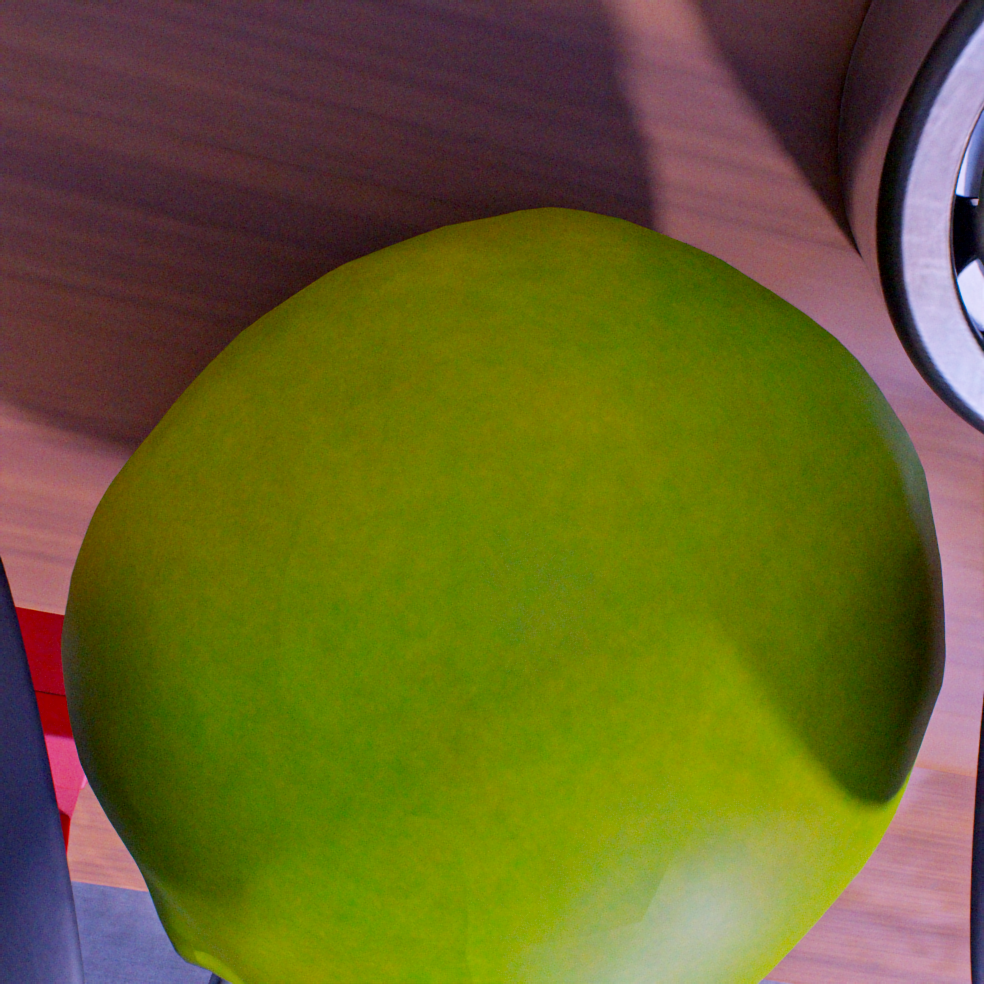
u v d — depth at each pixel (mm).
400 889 135
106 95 166
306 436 138
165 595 140
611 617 134
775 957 152
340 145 171
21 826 127
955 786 676
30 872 127
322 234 176
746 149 175
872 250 166
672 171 176
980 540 206
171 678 138
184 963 1364
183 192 173
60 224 173
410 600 132
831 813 144
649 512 135
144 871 155
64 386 184
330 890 136
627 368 139
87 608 148
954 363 170
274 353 145
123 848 657
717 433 139
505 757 132
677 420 139
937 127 156
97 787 152
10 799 127
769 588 138
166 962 1361
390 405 137
